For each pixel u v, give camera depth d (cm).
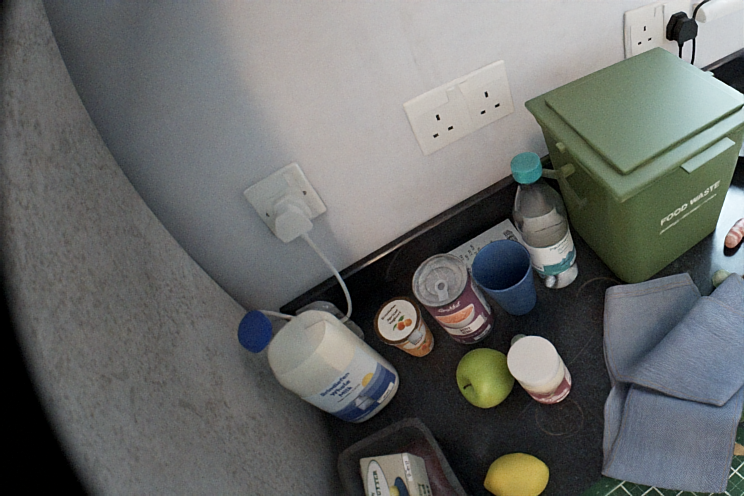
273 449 21.4
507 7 48.5
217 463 12.3
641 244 47.9
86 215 8.9
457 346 46.1
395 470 26.0
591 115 46.3
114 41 13.2
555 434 38.9
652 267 54.1
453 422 38.2
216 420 15.8
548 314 51.1
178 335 16.8
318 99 35.6
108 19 11.9
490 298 52.2
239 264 33.0
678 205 48.4
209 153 26.6
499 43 50.4
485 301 47.9
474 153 55.9
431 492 27.5
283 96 32.1
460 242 59.0
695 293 54.1
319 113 36.4
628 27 64.0
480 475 33.7
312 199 38.7
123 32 14.0
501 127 57.2
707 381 42.6
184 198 24.9
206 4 21.3
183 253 23.5
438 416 38.4
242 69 27.2
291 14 29.4
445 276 42.9
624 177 39.9
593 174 40.4
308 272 42.0
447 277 42.8
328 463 29.2
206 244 28.4
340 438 32.7
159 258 18.6
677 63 56.3
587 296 53.6
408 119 45.1
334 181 41.0
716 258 58.9
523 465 31.9
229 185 29.7
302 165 36.9
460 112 50.2
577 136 44.3
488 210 60.5
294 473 21.8
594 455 37.3
